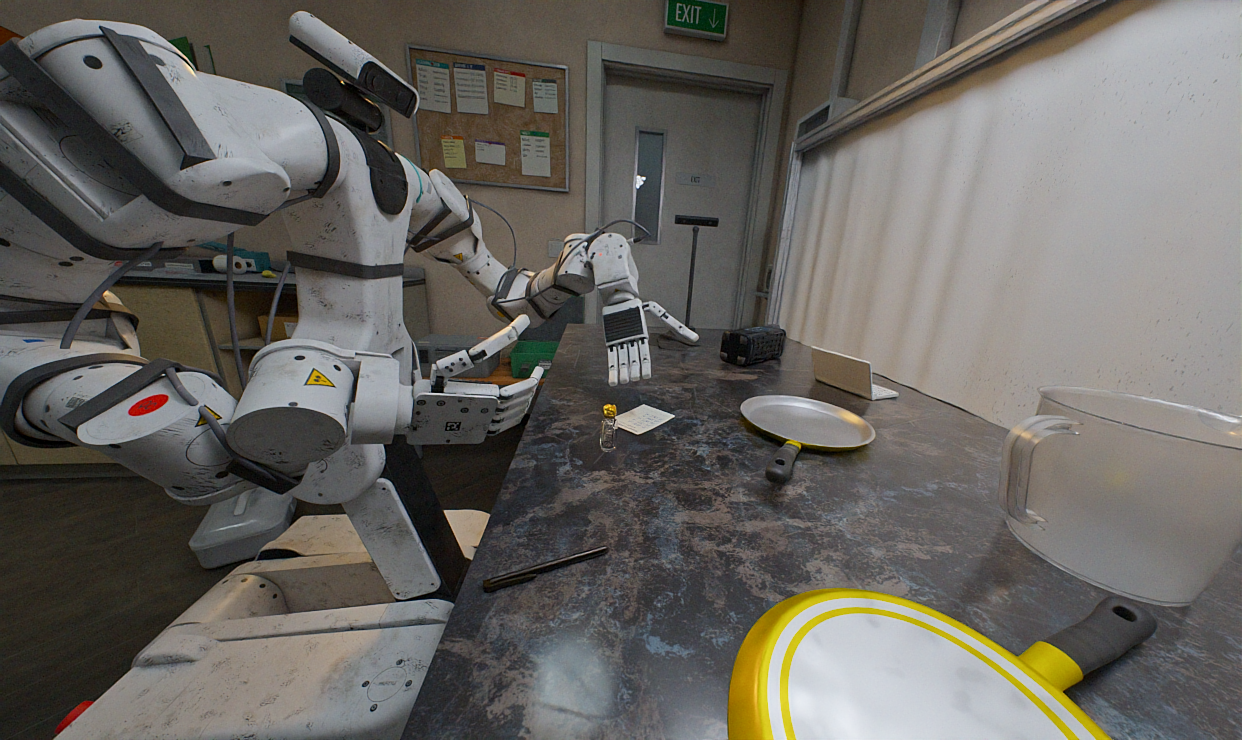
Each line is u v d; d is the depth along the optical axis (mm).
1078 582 350
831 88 1648
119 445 273
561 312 2167
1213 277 477
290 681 604
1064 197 630
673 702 235
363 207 524
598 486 451
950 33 1131
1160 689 260
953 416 756
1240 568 382
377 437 364
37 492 1533
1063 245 631
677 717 227
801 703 219
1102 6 592
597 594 307
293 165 412
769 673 234
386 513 678
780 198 2159
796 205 1476
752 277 2334
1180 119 513
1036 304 666
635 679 246
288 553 989
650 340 1292
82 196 319
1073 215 618
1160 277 526
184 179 326
